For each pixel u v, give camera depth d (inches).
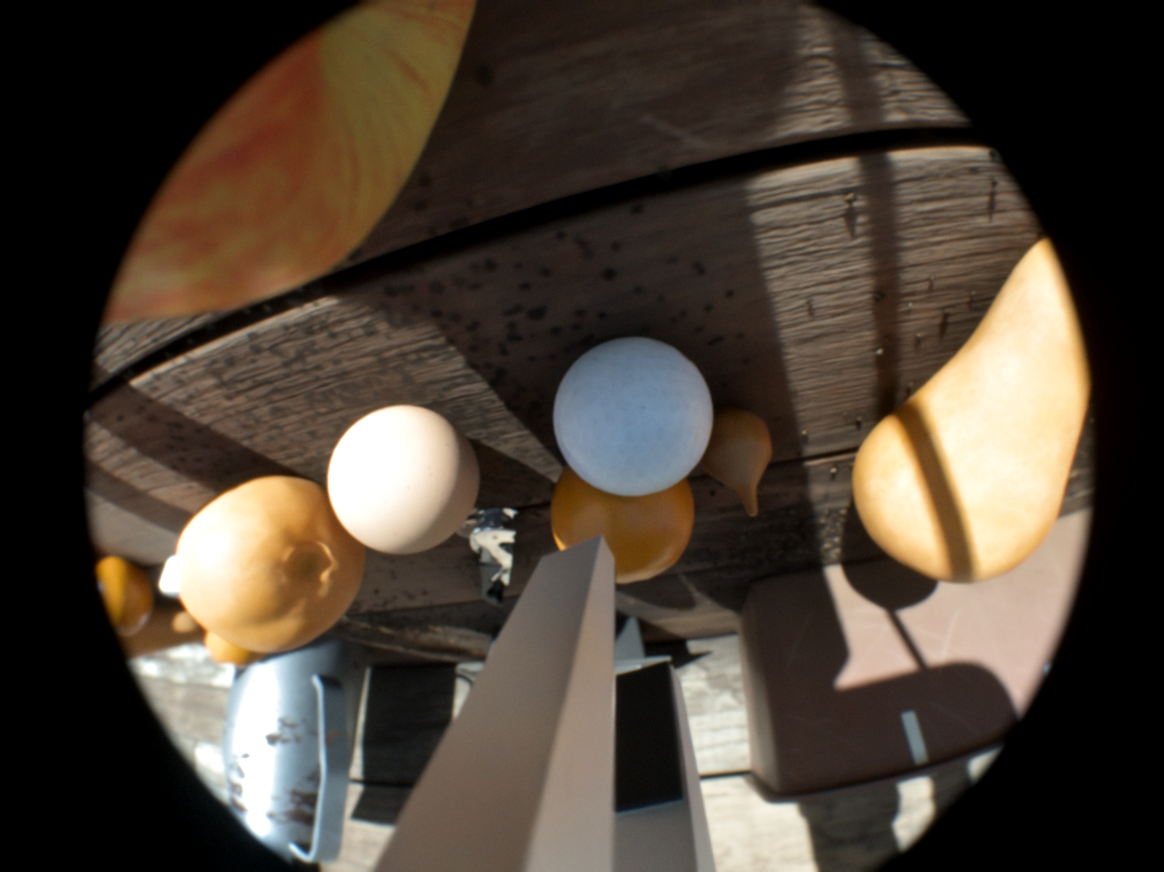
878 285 4.41
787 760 9.35
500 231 3.96
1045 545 10.51
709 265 4.17
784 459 7.19
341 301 4.24
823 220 3.80
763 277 4.31
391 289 4.14
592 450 4.07
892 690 9.60
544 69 2.79
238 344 4.52
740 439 5.27
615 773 3.15
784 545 10.34
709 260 4.13
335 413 5.60
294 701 14.00
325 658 15.33
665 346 4.29
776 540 10.02
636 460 3.99
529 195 3.55
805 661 10.50
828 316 4.75
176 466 6.33
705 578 12.16
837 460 7.36
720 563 11.01
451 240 4.12
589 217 3.76
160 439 5.75
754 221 3.81
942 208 3.65
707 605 14.61
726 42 2.67
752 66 2.79
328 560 6.01
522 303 4.42
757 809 15.08
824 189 3.56
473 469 5.12
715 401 5.87
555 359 5.08
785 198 3.63
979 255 4.06
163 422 5.45
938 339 5.07
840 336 5.00
